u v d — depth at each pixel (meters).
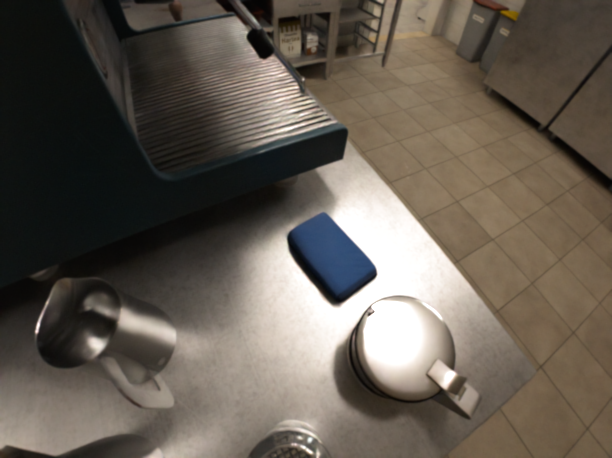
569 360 1.087
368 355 0.236
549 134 2.068
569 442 0.908
